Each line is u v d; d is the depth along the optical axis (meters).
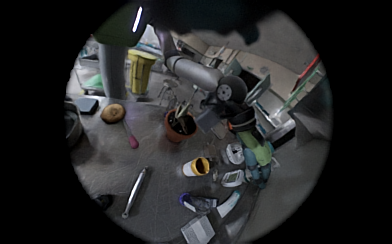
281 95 1.376
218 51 3.519
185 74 0.196
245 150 0.123
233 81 0.113
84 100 0.097
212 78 0.137
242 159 0.316
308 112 0.145
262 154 0.102
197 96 2.925
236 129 0.135
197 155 0.260
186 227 0.075
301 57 0.561
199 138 0.327
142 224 0.050
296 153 0.211
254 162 0.106
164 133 0.248
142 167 0.140
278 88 1.433
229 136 0.487
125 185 0.089
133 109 0.229
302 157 0.153
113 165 0.098
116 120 0.159
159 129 0.247
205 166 0.172
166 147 0.218
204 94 3.599
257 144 0.111
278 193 0.114
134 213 0.060
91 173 0.053
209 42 3.623
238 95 0.116
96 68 0.410
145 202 0.088
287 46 0.671
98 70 0.448
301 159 0.151
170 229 0.065
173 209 0.104
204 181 0.198
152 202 0.096
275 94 1.511
